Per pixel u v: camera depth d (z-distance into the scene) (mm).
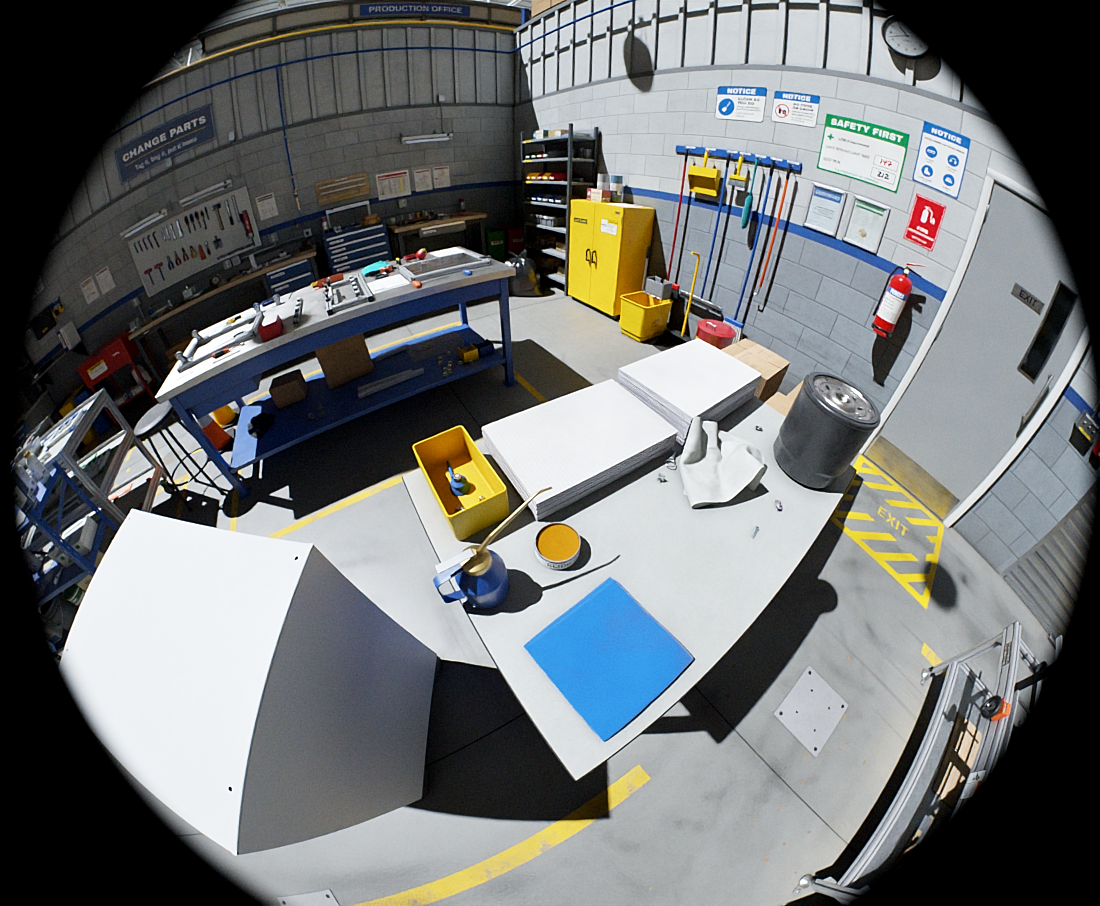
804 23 810
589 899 490
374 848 561
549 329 3095
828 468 566
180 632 323
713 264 2474
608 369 2589
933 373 1324
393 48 2078
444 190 3732
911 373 1449
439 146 3297
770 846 541
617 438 654
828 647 1070
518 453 621
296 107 2055
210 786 175
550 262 4003
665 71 1772
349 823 357
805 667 1028
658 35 1590
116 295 1769
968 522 1294
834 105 1071
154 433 2019
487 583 419
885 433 1739
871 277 1486
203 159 1742
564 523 541
